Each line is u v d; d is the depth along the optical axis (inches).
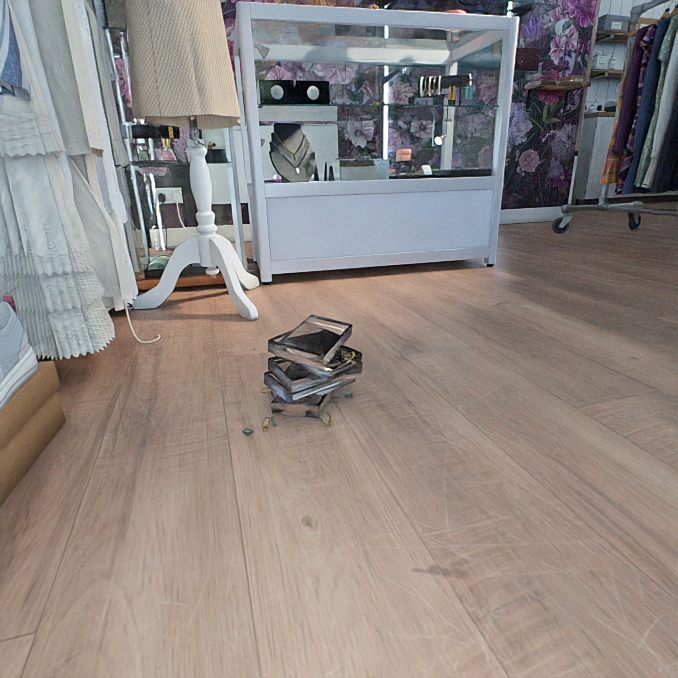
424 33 68.93
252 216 76.31
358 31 67.05
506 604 16.60
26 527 21.01
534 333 44.02
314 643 15.41
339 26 64.55
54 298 32.17
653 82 86.13
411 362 38.10
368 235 68.33
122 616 16.57
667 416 28.75
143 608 16.86
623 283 61.98
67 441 27.91
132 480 24.09
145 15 41.46
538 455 25.20
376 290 62.08
